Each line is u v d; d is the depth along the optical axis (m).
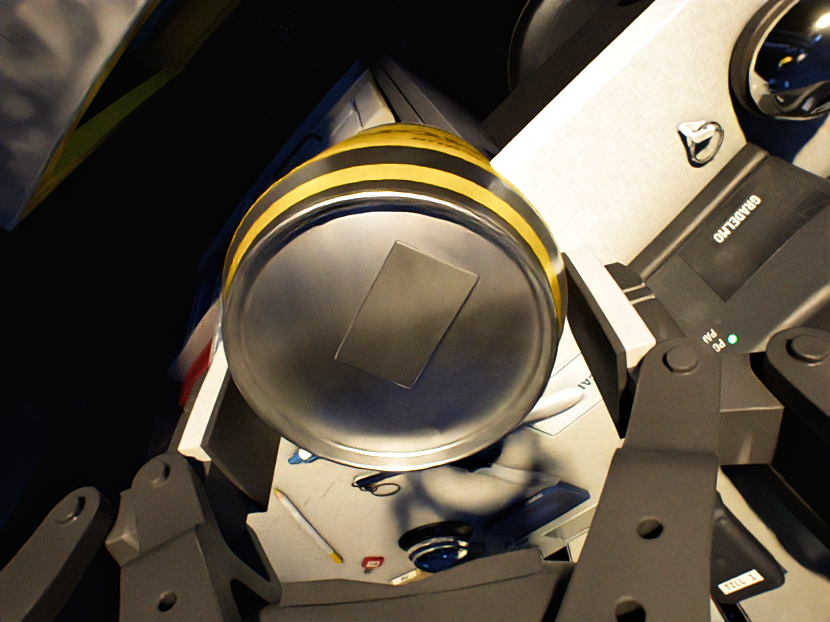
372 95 0.710
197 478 0.077
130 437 1.476
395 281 0.081
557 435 0.452
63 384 1.369
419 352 0.085
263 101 1.000
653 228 0.324
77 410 1.446
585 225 0.313
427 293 0.081
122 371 1.376
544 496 0.508
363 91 0.767
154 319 1.285
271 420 0.090
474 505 0.511
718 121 0.278
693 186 0.307
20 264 1.097
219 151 1.048
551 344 0.083
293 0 0.873
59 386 1.371
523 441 0.448
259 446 0.099
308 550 0.528
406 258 0.079
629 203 0.308
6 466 1.038
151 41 0.707
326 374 0.089
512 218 0.082
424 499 0.484
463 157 0.087
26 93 0.284
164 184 1.066
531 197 0.295
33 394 1.196
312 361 0.088
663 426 0.057
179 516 0.066
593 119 0.268
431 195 0.075
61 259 1.117
